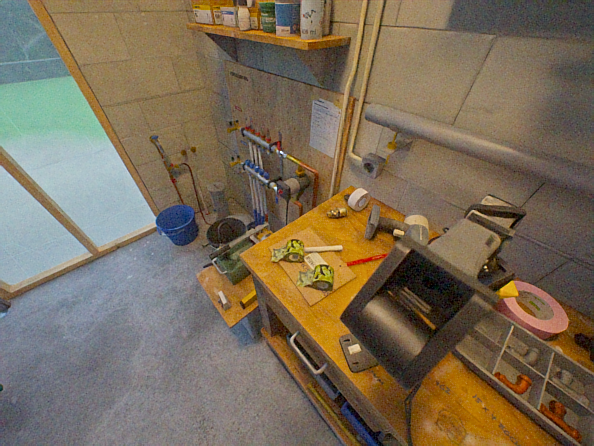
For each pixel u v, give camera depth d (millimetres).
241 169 1813
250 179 1513
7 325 1409
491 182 611
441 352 189
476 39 508
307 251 710
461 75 556
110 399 1152
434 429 429
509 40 473
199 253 1815
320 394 962
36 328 1397
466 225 320
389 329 216
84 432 1064
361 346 520
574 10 402
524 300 602
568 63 432
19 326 1405
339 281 647
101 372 1235
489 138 494
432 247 235
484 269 445
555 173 431
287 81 971
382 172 851
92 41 1163
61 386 1189
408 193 811
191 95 1595
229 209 2197
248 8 813
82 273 1678
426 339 206
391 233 789
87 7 1096
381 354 217
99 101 1299
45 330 1389
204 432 1066
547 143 501
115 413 1113
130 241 1887
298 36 704
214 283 1162
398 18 596
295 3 653
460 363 507
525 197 573
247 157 1593
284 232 790
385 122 632
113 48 1225
